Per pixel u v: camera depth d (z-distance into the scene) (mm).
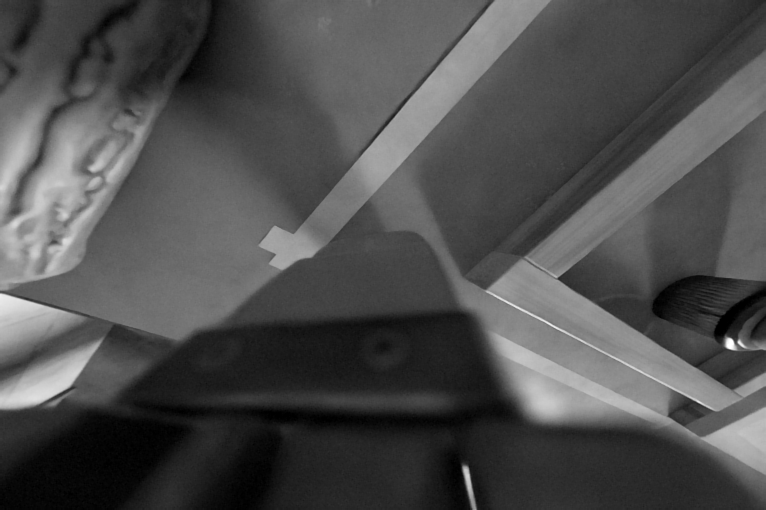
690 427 206
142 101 61
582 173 99
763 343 109
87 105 53
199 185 86
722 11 84
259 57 73
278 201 92
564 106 91
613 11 80
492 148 94
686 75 90
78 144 56
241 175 86
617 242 124
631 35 84
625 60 87
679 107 81
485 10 75
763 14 80
